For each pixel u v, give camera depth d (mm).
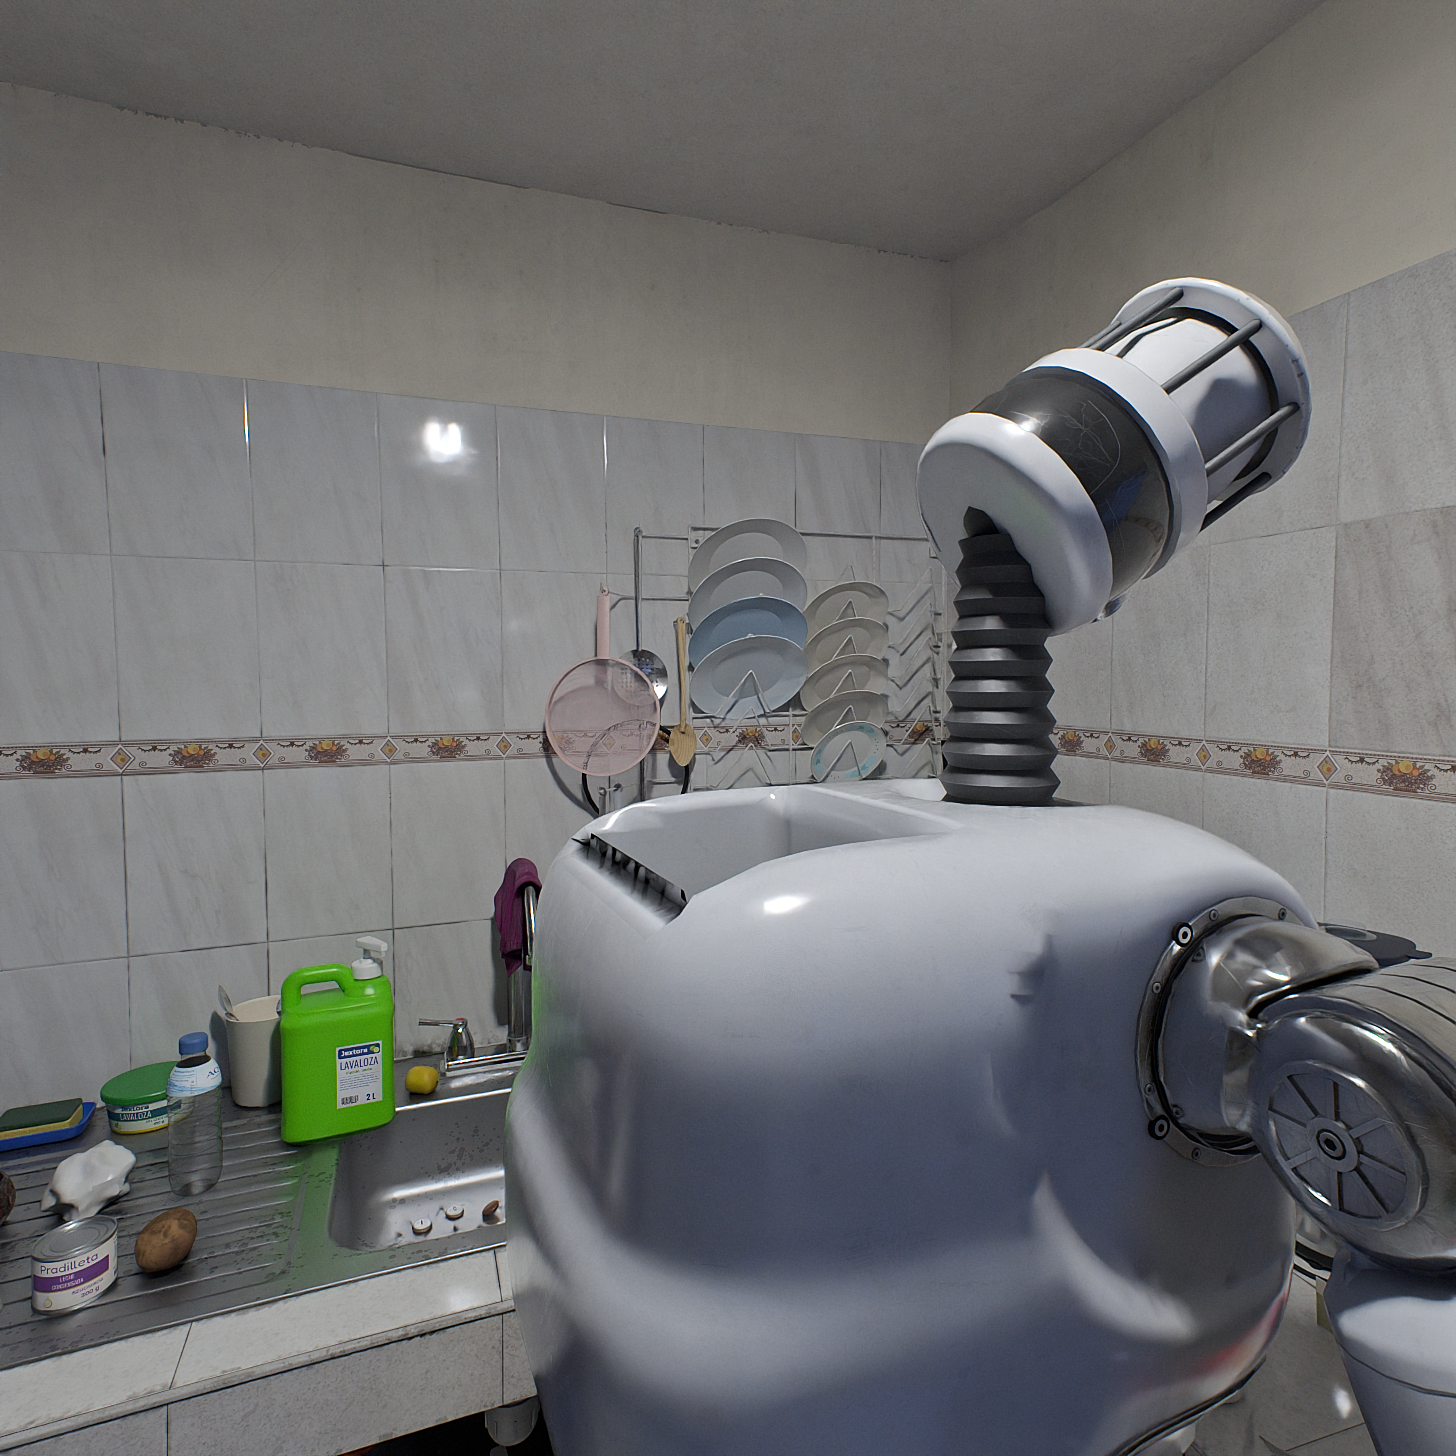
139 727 1517
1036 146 1569
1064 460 470
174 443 1514
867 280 1925
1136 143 1564
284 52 1337
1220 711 1421
